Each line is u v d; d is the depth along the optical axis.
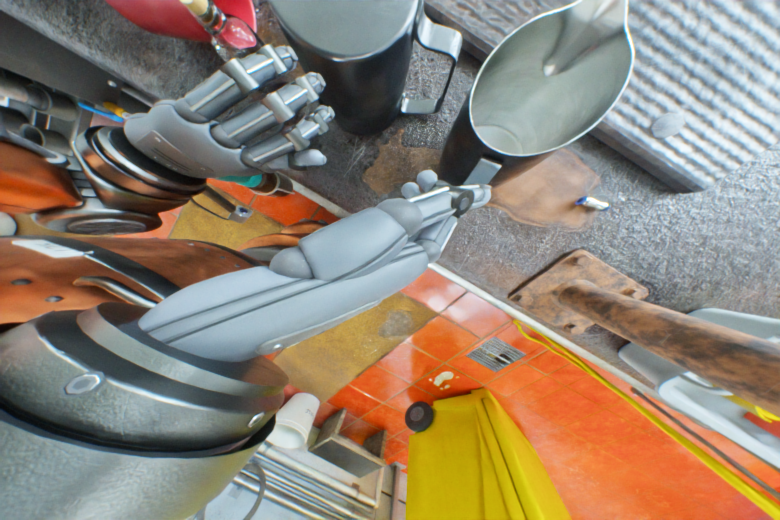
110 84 0.474
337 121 0.208
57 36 0.234
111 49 0.228
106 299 0.161
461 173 0.180
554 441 1.310
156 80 0.233
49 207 0.142
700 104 0.172
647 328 0.154
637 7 0.158
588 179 0.214
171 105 0.106
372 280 0.060
